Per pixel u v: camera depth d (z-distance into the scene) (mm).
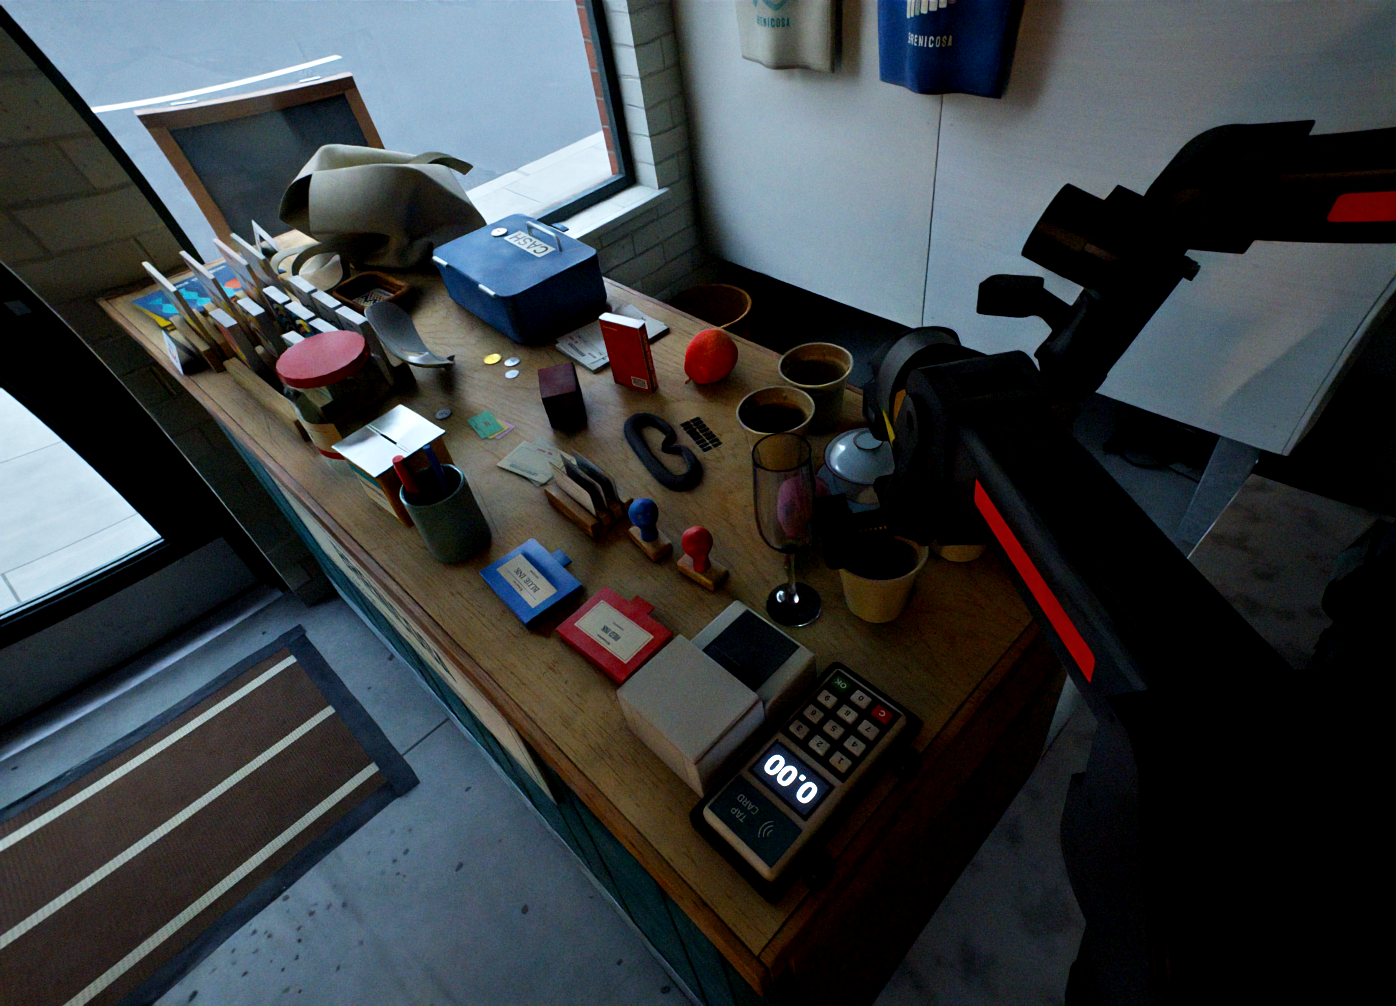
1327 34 1304
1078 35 1496
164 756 1861
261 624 2119
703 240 2589
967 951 622
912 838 815
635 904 1197
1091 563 325
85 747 1918
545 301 1233
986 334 1997
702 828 654
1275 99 1367
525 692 789
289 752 1821
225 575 2125
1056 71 1551
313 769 1782
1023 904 640
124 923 1615
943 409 424
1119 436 2192
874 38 1776
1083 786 301
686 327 1244
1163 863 269
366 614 1876
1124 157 1549
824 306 2890
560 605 854
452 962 1469
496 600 881
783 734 693
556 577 872
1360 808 265
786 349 2751
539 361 1223
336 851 1647
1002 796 1125
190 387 1282
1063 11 1494
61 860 1728
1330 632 739
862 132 1929
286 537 2012
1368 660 713
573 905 1509
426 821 1666
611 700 770
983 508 402
